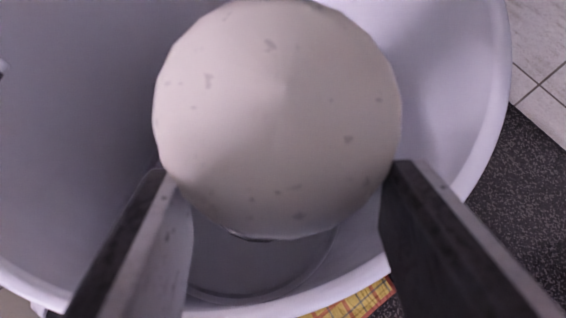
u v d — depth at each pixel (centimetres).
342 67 8.6
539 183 59.3
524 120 62.5
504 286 5.8
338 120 8.3
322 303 17.2
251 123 8.1
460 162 20.8
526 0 51.3
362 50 9.0
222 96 8.2
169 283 8.0
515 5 52.8
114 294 5.8
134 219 7.6
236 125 8.1
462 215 7.6
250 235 9.1
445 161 23.7
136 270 6.3
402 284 8.8
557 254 56.2
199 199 8.7
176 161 8.6
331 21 9.0
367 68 8.9
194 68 8.6
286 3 9.1
